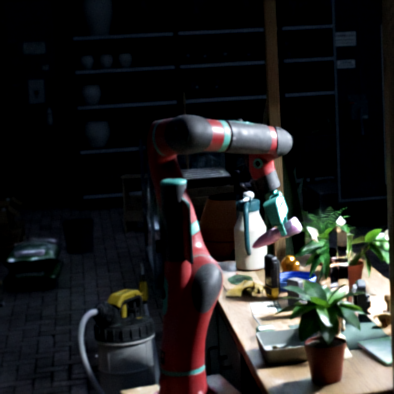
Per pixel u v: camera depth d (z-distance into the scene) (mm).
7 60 12769
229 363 3881
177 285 3412
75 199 13145
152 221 8649
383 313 3632
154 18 12604
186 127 3416
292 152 13192
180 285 3415
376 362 3288
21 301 8541
